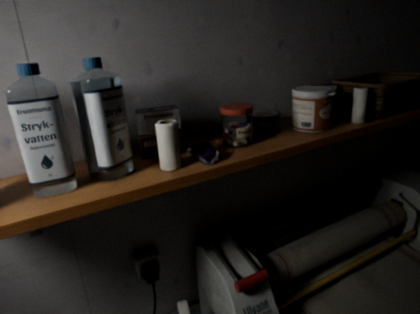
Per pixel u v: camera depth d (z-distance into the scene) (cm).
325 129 78.3
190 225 88.9
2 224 45.6
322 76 98.3
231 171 63.0
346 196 107.4
